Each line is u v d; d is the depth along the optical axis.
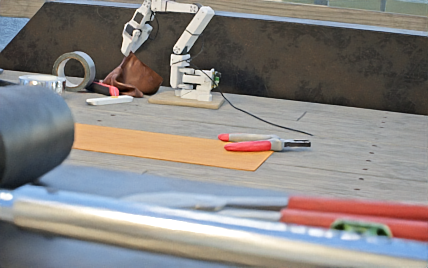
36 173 0.534
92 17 2.886
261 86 2.799
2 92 0.526
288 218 0.492
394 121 2.491
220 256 0.404
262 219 0.499
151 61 2.864
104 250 0.449
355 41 2.715
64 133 0.558
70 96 2.460
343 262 0.391
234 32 2.792
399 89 2.707
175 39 2.837
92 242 0.419
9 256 0.426
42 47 2.938
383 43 2.697
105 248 0.453
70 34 2.910
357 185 1.675
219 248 0.402
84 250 0.446
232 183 1.613
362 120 2.452
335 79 2.745
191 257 0.409
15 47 2.959
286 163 1.820
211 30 2.807
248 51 2.792
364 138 2.172
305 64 2.759
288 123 2.300
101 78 2.909
